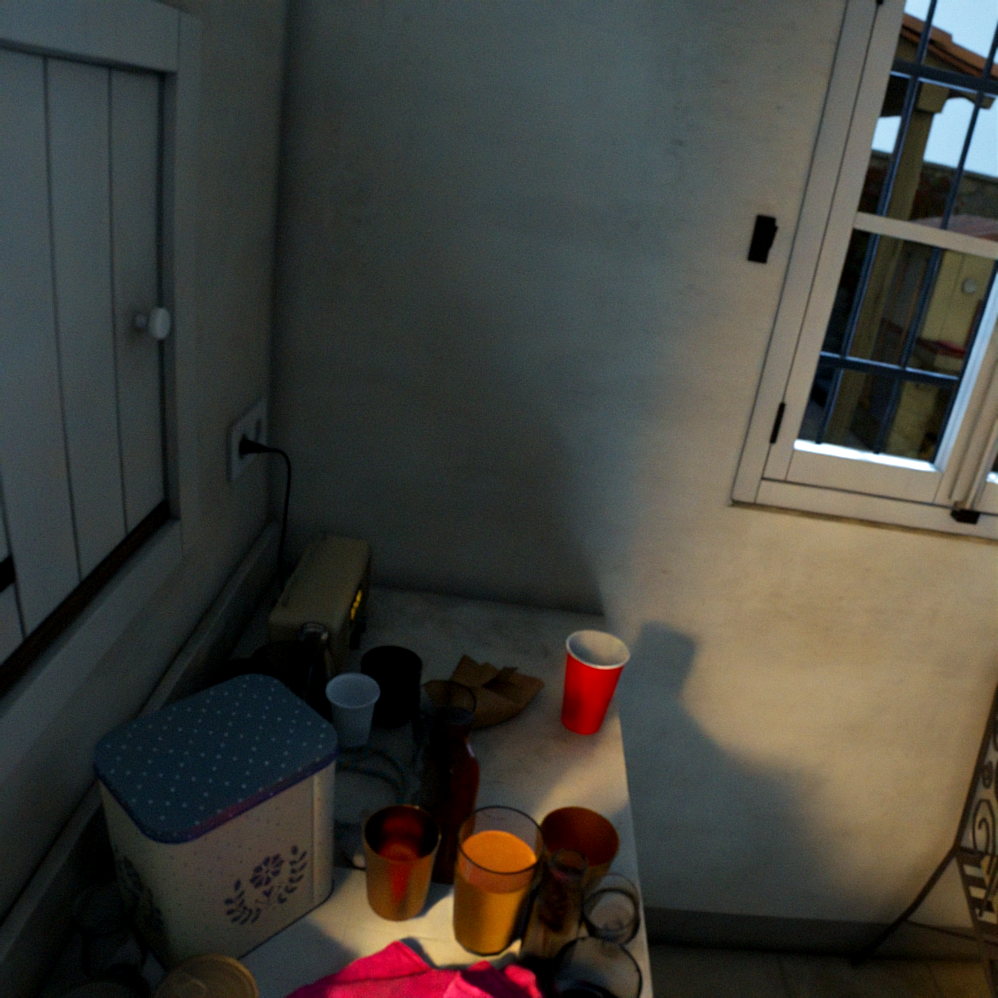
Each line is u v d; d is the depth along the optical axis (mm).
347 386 1290
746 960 1812
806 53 1049
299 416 1315
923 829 1657
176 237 801
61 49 538
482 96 1097
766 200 1140
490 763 1062
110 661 821
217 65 853
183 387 889
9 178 533
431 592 1446
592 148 1122
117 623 794
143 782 662
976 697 1501
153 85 720
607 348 1247
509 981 735
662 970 1768
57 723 716
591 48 1063
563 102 1096
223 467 1115
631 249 1181
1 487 590
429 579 1435
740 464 1333
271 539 1347
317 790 745
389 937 798
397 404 1300
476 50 1071
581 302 1218
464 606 1413
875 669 1480
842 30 1045
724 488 1337
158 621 945
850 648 1462
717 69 1066
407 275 1212
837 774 1594
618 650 1140
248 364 1158
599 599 1437
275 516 1395
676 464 1323
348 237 1190
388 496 1370
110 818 699
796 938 1822
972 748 1556
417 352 1262
